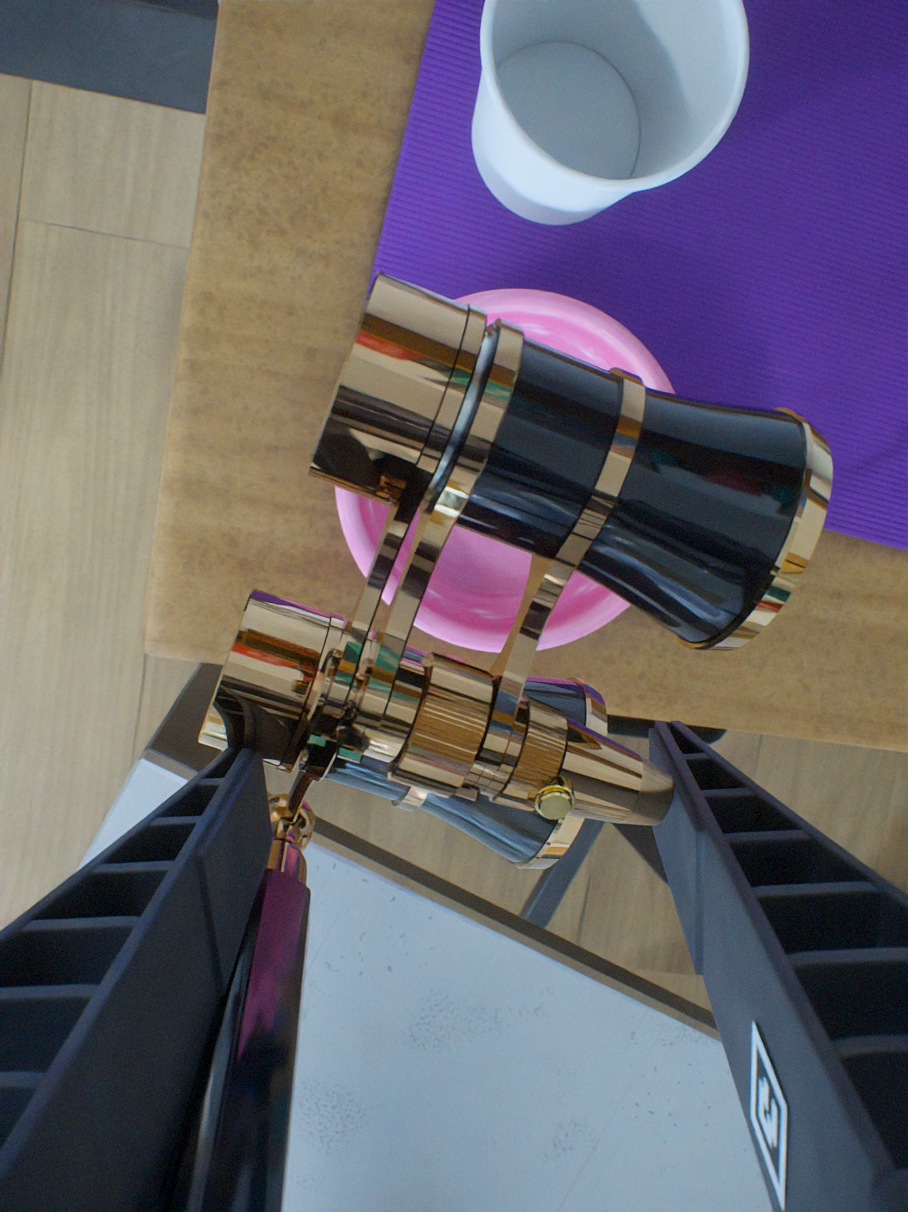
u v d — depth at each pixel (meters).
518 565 0.385
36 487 1.175
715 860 0.124
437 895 0.405
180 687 1.224
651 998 0.425
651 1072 0.415
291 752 0.164
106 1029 0.100
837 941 0.114
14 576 1.184
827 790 1.351
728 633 0.132
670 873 0.152
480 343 0.122
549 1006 0.405
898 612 0.417
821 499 0.126
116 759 1.225
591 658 0.403
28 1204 0.082
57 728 1.211
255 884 0.159
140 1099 0.108
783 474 0.126
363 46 0.364
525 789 0.136
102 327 1.164
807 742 1.339
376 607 0.133
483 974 0.400
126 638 1.209
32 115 1.128
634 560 0.130
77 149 1.138
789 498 0.125
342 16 0.362
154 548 0.377
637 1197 0.421
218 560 0.379
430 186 0.369
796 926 0.113
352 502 0.352
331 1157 0.401
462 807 0.170
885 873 1.377
